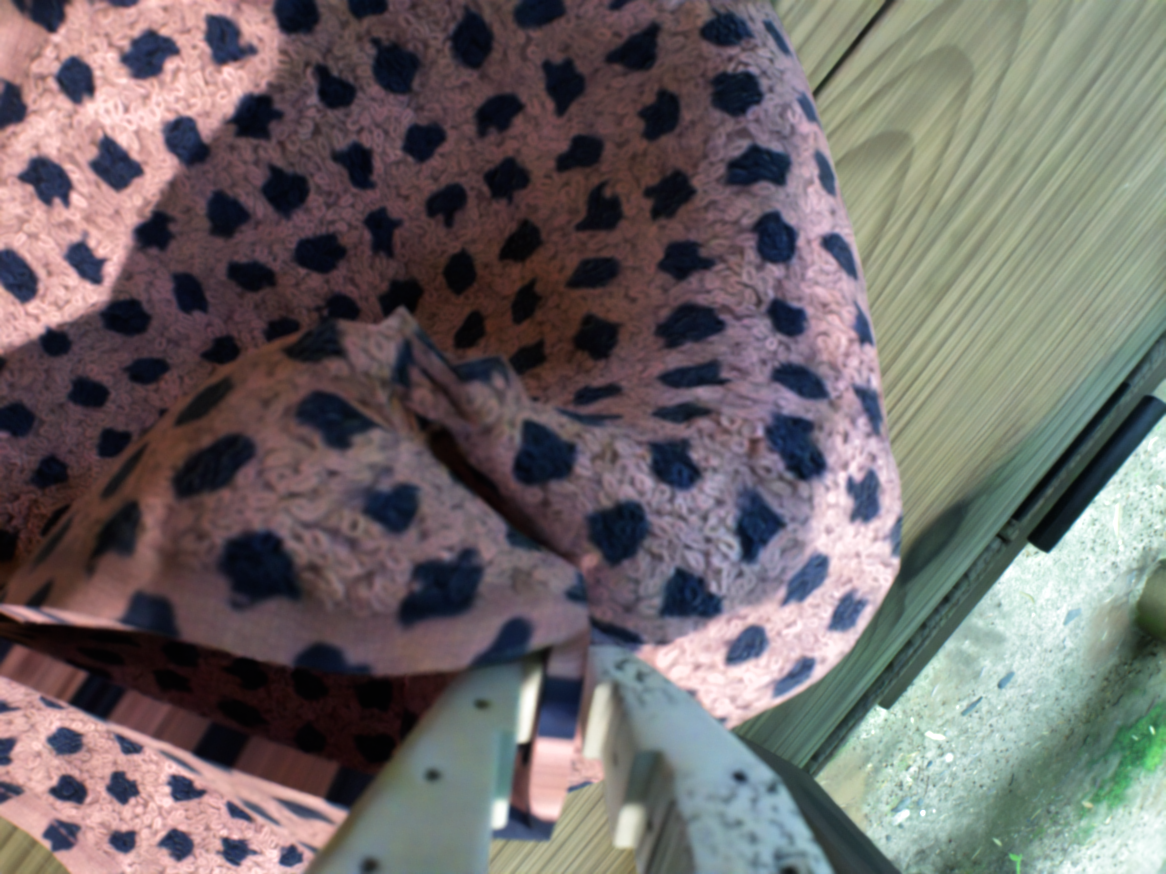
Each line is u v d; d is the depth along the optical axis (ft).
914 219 0.754
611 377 0.391
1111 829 8.384
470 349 0.458
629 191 0.424
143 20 0.428
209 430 0.287
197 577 0.264
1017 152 0.775
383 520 0.278
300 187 0.466
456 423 0.302
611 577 0.328
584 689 0.315
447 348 0.470
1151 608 6.677
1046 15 0.729
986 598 5.953
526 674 0.301
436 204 0.469
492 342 0.448
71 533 0.306
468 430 0.308
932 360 0.831
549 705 0.293
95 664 0.414
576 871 0.900
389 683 0.518
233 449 0.279
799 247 0.395
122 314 0.493
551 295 0.430
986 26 0.708
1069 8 0.737
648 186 0.420
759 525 0.339
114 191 0.458
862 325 0.392
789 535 0.347
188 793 0.611
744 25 0.425
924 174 0.740
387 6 0.434
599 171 0.432
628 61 0.427
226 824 0.615
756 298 0.389
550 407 0.329
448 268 0.475
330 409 0.283
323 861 0.218
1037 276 0.848
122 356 0.505
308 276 0.490
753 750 0.889
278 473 0.273
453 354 0.336
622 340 0.400
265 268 0.488
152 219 0.469
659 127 0.421
